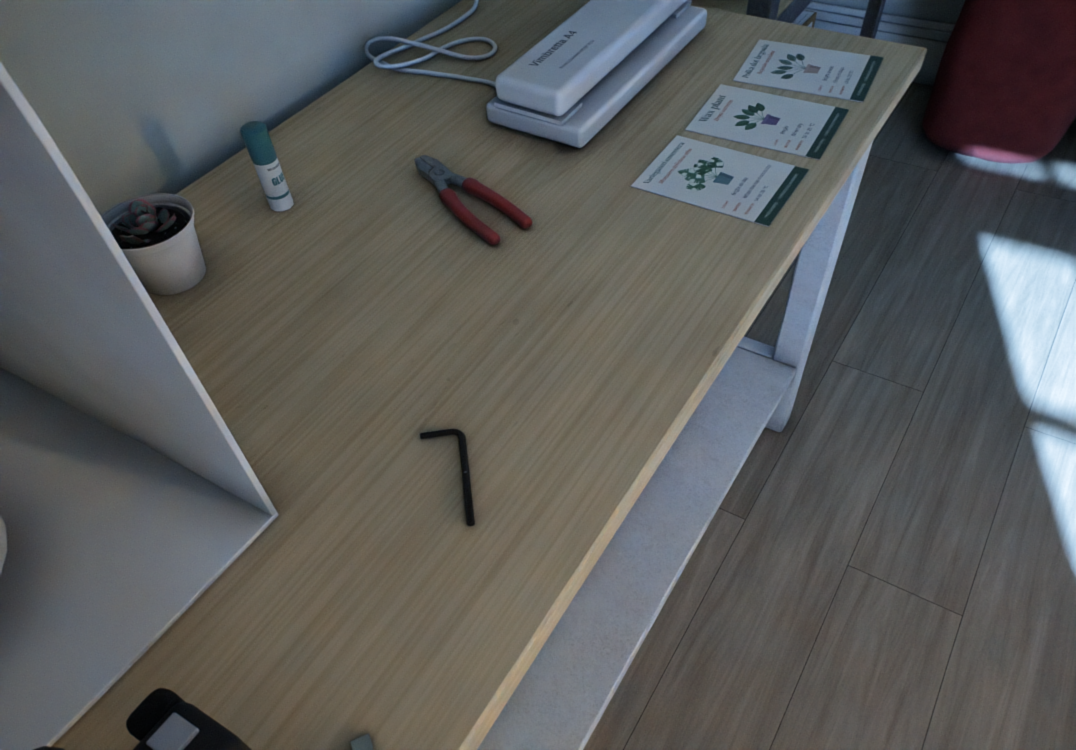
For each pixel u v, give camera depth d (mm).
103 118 849
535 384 702
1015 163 2089
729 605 1360
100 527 621
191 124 937
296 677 541
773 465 1541
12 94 355
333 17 1055
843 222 1199
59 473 656
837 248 1253
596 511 614
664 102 993
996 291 1821
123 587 586
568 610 1155
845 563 1401
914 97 2357
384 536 608
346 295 789
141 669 551
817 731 1224
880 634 1317
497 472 642
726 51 1067
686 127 955
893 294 1831
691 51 1072
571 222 849
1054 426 1572
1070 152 2141
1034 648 1295
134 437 669
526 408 684
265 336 756
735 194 864
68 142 828
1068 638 1304
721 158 908
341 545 605
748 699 1258
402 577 585
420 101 1022
